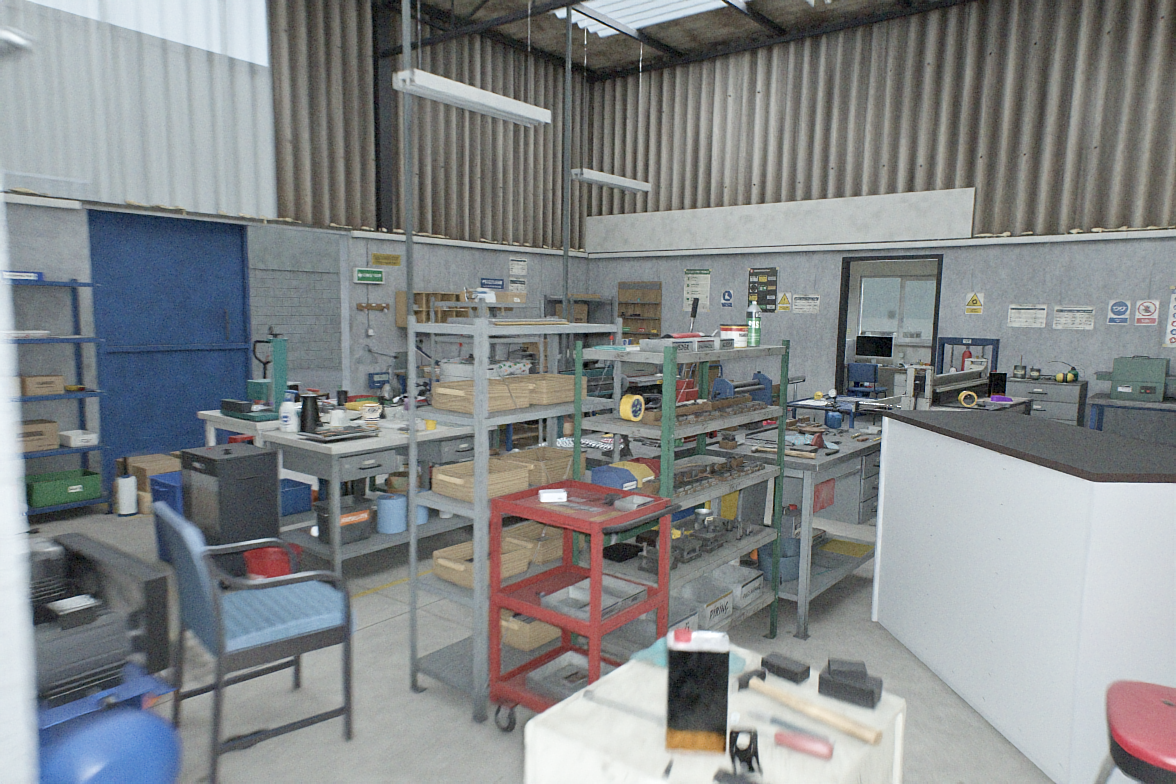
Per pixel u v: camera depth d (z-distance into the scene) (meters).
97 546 2.461
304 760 2.718
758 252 8.901
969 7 7.495
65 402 5.873
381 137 7.797
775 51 8.669
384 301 7.978
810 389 8.678
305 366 18.200
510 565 3.193
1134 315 6.849
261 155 6.942
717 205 9.277
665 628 2.881
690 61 9.215
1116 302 6.917
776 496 3.724
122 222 6.243
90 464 6.036
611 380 6.657
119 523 5.517
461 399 3.005
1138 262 6.804
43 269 5.699
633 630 3.150
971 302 7.614
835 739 1.456
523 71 9.279
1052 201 7.220
